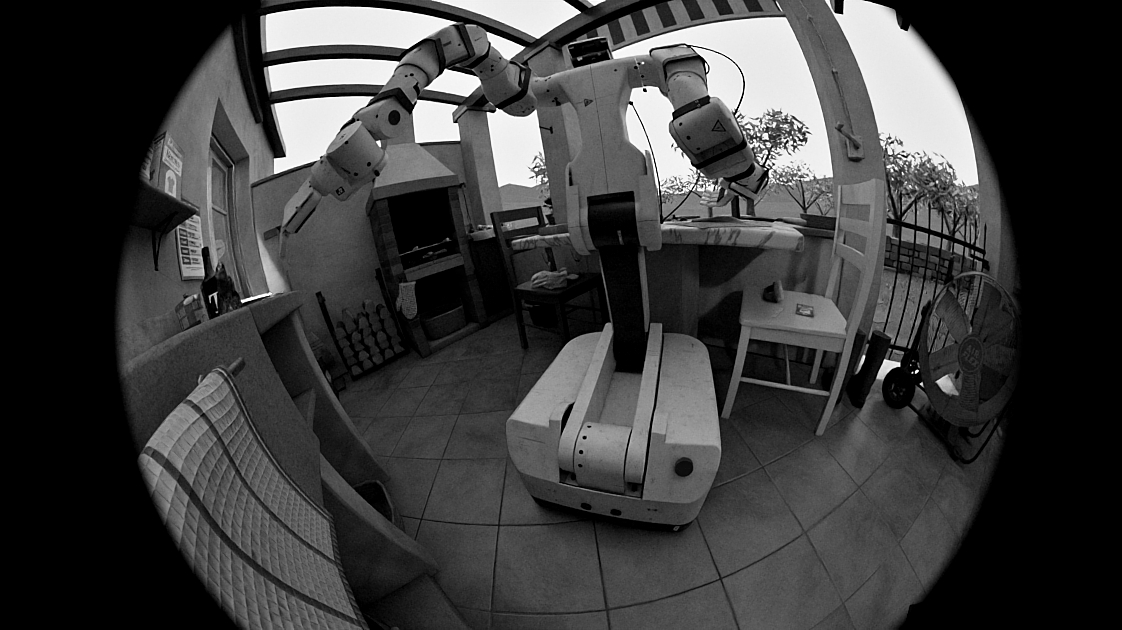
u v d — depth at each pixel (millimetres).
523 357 1680
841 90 341
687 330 1140
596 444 511
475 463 900
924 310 367
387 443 1005
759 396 950
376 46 798
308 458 220
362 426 1123
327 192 268
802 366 1025
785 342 668
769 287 885
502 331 2152
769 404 887
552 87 513
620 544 542
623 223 563
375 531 338
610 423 684
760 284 1105
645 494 471
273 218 1050
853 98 325
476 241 2063
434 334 2024
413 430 1099
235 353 130
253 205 851
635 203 548
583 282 1451
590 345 913
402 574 367
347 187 288
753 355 1238
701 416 511
